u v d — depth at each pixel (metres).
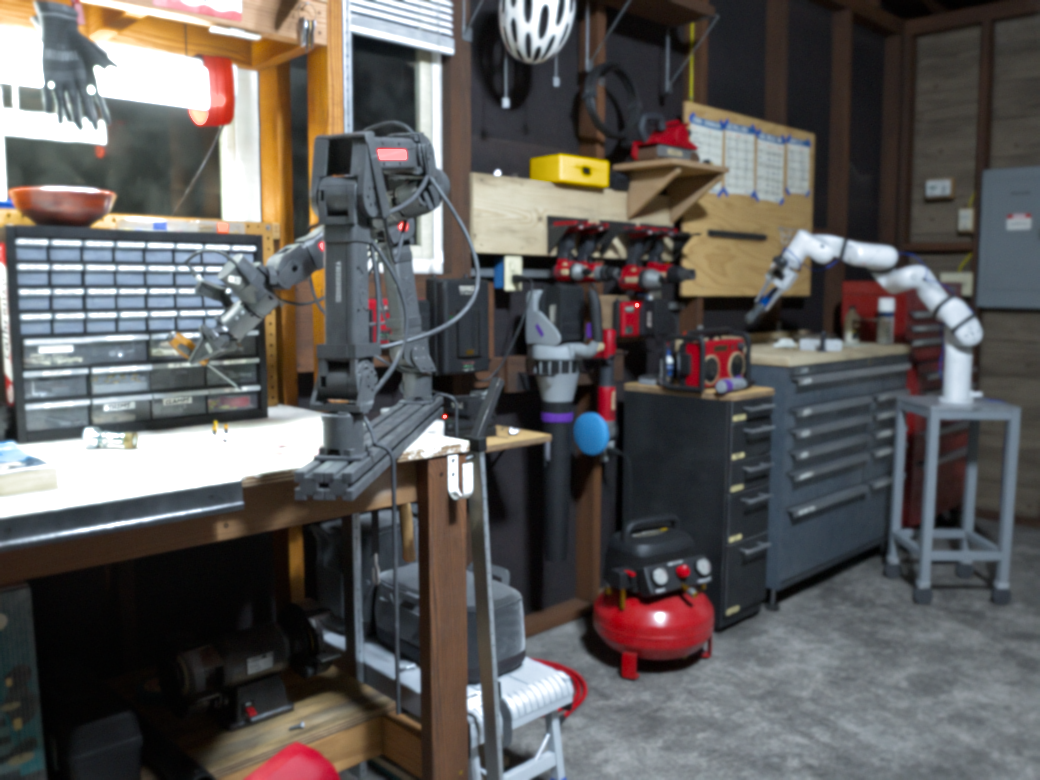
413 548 1.877
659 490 3.137
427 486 1.594
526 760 2.199
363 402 1.245
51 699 1.588
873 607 3.258
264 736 1.733
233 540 2.303
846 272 4.539
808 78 4.123
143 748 1.624
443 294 2.485
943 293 3.278
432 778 1.657
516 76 2.852
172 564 2.193
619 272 2.835
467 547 2.757
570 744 2.278
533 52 2.522
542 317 2.749
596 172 2.935
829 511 3.404
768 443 3.070
